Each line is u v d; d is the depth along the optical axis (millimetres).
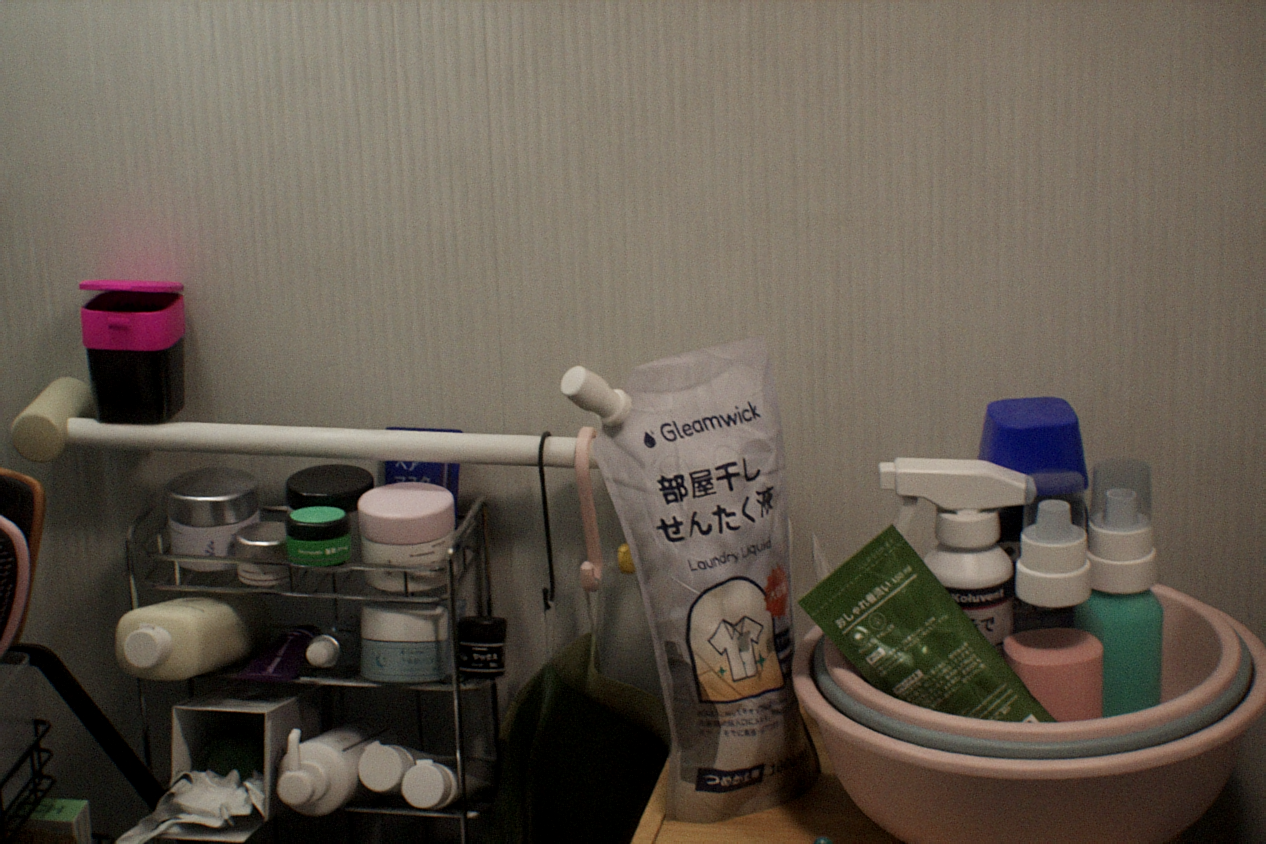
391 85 2561
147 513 2628
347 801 2602
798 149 2517
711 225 2550
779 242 2545
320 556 2557
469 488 2662
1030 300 2523
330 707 2717
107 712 2792
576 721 2619
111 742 2599
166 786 2806
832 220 2531
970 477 2366
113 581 2750
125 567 2743
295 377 2658
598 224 2567
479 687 2594
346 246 2612
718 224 2549
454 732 2738
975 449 2571
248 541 2588
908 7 2465
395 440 2590
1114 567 2384
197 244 2635
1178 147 2463
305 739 2654
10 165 2642
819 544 2622
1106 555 2387
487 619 2639
